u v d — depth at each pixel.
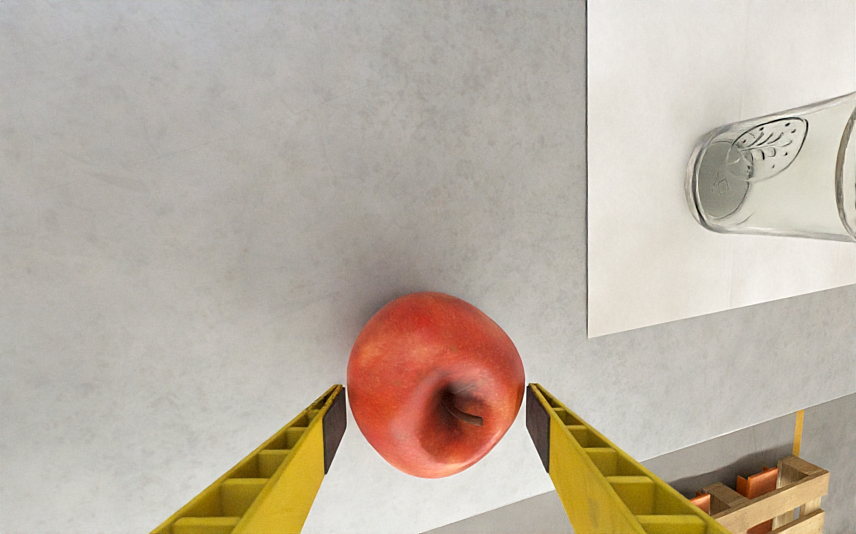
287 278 0.169
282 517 0.095
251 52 0.154
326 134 0.167
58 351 0.146
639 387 0.248
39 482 0.149
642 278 0.234
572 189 0.211
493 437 0.145
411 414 0.132
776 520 1.717
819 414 1.749
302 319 0.174
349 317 0.180
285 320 0.171
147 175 0.148
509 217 0.201
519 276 0.208
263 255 0.165
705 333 0.261
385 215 0.180
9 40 0.130
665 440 0.262
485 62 0.186
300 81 0.161
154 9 0.142
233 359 0.166
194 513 0.084
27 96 0.134
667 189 0.232
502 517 1.236
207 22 0.148
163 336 0.157
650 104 0.219
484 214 0.196
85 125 0.140
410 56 0.174
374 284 0.182
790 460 1.679
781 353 0.291
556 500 1.301
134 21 0.140
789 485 1.534
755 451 1.629
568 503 0.112
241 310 0.165
